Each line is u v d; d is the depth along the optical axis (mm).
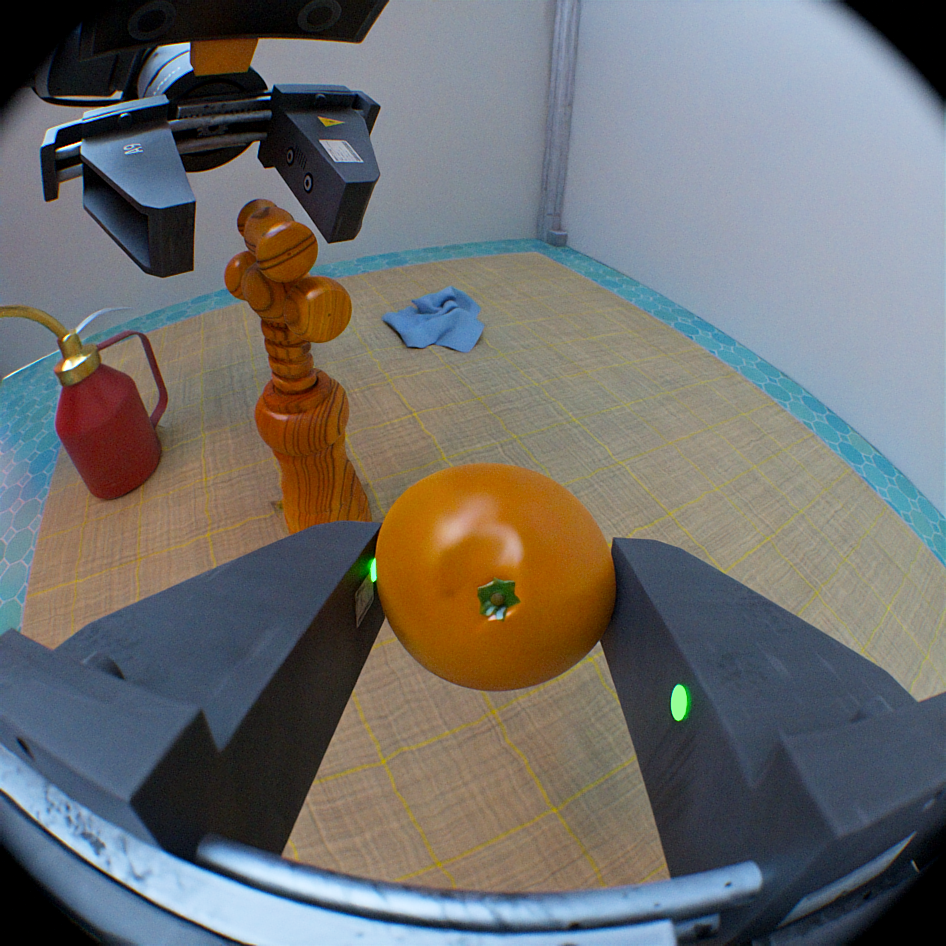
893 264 295
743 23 279
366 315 508
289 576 74
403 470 325
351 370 419
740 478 335
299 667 56
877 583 258
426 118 558
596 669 223
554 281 618
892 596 248
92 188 101
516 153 661
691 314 582
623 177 590
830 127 280
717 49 336
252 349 450
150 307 544
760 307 481
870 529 298
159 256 97
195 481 306
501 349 458
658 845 153
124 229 101
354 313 510
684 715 52
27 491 284
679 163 491
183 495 295
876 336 348
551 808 171
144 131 94
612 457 346
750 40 290
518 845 158
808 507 315
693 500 316
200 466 317
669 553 92
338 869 143
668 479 331
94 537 259
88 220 402
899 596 247
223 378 408
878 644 220
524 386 410
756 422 397
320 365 425
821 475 345
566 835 161
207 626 56
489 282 598
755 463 351
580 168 659
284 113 128
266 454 331
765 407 419
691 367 462
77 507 277
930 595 244
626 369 445
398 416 369
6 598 206
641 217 596
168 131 98
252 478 312
